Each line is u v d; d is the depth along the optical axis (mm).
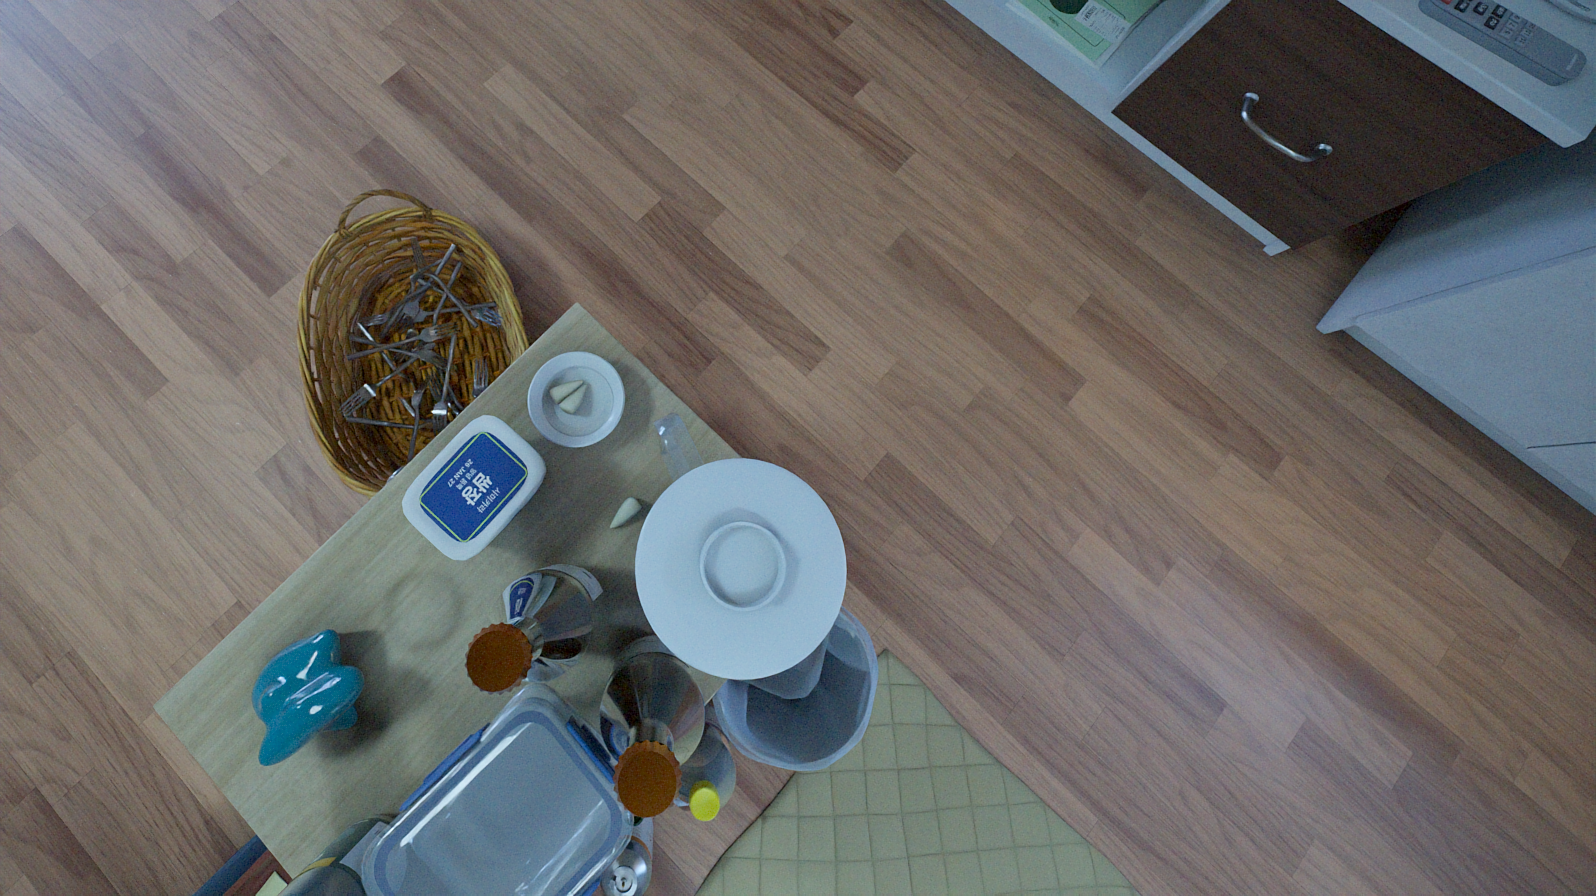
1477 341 1089
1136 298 1291
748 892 1040
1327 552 1190
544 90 1360
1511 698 1144
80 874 1027
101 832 1040
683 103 1362
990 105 1382
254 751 554
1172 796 1092
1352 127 1050
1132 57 1327
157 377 1202
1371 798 1101
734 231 1300
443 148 1323
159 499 1154
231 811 1049
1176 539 1187
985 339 1263
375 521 599
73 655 1095
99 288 1237
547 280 1265
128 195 1282
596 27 1398
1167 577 1171
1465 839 1092
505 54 1377
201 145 1310
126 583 1121
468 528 541
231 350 1217
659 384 635
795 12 1421
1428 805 1102
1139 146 1361
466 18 1395
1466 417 1248
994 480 1202
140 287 1240
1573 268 937
